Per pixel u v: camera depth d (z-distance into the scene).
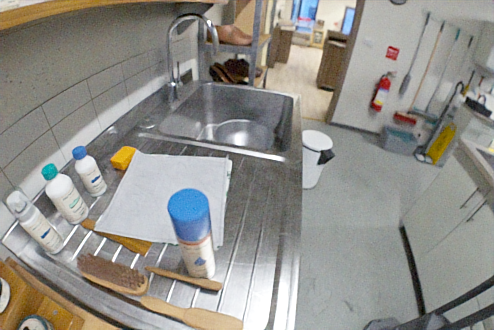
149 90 0.741
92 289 0.296
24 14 0.127
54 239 0.320
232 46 1.043
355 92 2.373
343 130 2.673
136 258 0.362
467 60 1.668
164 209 0.453
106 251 0.362
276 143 1.117
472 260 0.722
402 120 2.338
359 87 2.320
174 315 0.280
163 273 0.338
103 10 0.408
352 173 2.017
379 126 2.583
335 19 7.437
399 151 2.408
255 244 0.418
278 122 1.122
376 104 2.263
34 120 0.318
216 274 0.364
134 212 0.437
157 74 0.764
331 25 7.646
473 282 0.668
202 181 0.529
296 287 0.349
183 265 0.369
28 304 0.198
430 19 1.559
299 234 0.435
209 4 0.724
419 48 1.815
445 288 0.848
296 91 3.568
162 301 0.292
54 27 0.293
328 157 1.483
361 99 2.411
